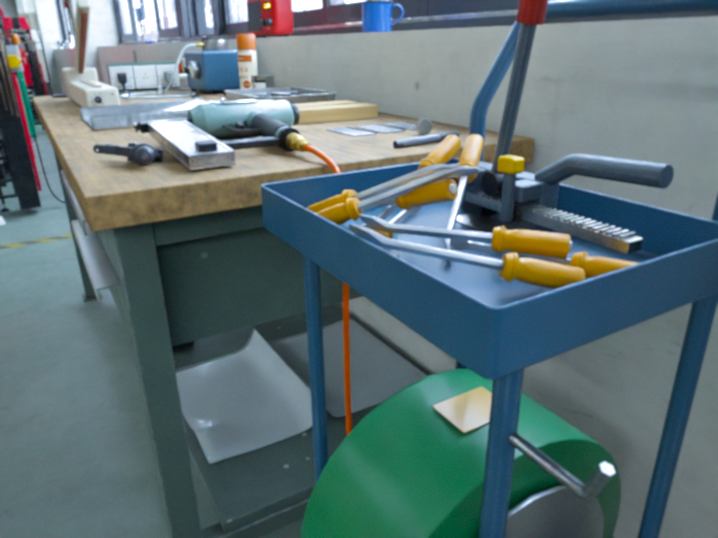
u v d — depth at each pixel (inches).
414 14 63.90
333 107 49.88
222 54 78.70
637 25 32.46
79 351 77.04
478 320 14.09
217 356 61.05
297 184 27.02
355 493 25.85
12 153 134.04
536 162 41.13
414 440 25.96
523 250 20.42
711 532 34.91
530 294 18.98
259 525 41.11
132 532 48.05
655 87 32.30
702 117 30.38
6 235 126.00
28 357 75.75
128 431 60.77
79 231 42.76
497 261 18.76
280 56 76.14
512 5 51.47
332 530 26.24
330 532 26.35
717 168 30.25
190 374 57.75
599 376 40.10
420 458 25.12
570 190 24.84
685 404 22.57
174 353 61.80
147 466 55.64
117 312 88.24
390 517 24.00
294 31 90.59
